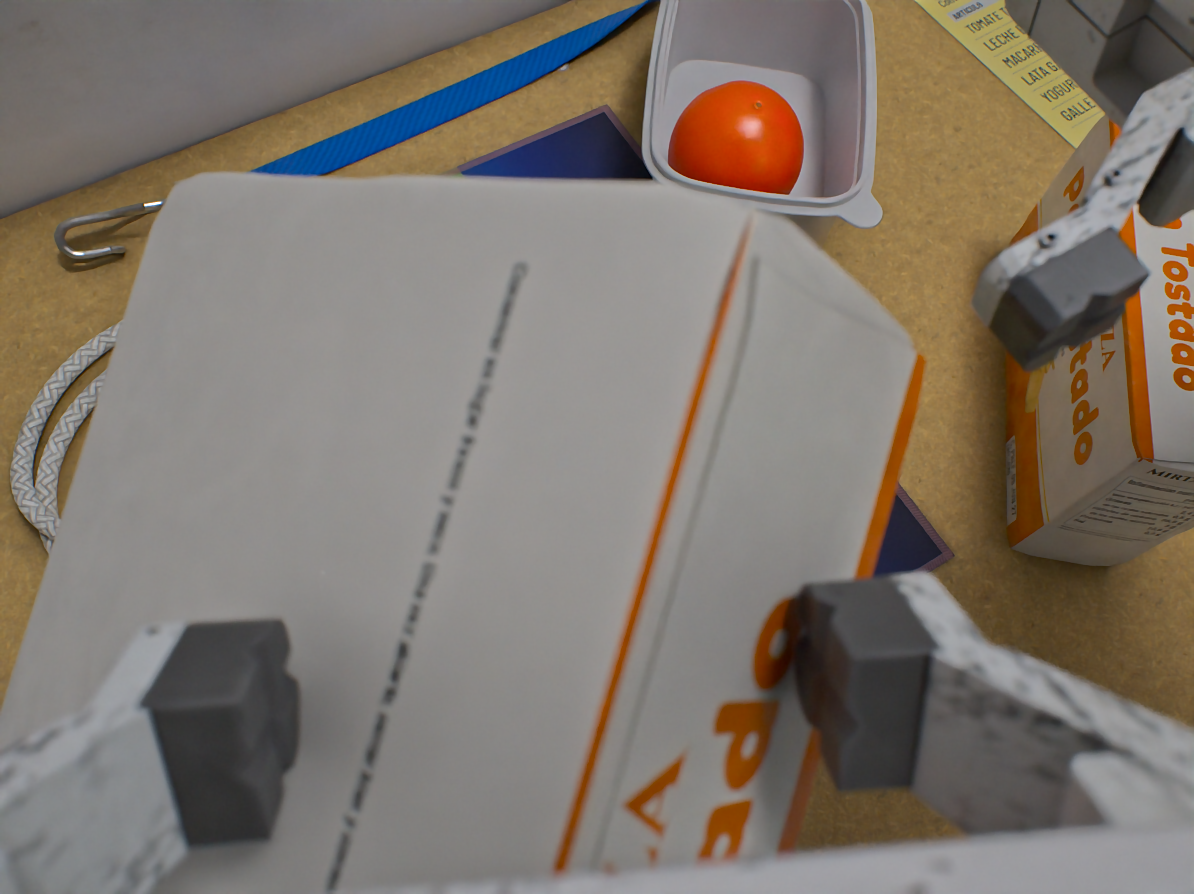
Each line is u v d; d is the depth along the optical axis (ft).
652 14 2.039
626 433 0.285
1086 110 1.976
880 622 0.313
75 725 0.271
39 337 1.636
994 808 0.290
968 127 1.944
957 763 0.299
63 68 1.582
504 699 0.292
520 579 0.298
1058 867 0.182
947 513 1.577
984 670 0.285
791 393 0.317
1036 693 0.272
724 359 0.282
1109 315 0.468
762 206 1.558
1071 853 0.186
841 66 1.843
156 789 0.285
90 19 1.538
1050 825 0.274
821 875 0.183
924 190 1.868
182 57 1.682
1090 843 0.189
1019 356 0.475
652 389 0.283
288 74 1.832
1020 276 0.450
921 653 0.297
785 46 1.928
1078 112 1.972
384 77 1.927
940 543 1.545
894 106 1.959
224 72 1.752
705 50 1.956
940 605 0.321
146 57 1.645
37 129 1.648
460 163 1.842
